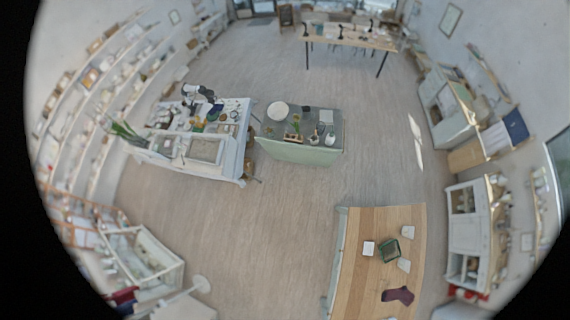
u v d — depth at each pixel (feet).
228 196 5.001
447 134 5.037
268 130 3.962
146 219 3.333
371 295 1.355
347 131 6.941
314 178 5.627
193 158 3.127
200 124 4.427
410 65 10.185
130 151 2.973
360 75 9.361
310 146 3.752
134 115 6.020
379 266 1.854
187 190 4.881
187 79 9.690
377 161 5.928
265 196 5.132
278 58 10.619
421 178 5.152
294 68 9.851
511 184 1.628
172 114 4.746
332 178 5.601
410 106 7.725
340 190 5.269
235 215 4.526
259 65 10.187
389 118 7.291
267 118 4.540
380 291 1.385
